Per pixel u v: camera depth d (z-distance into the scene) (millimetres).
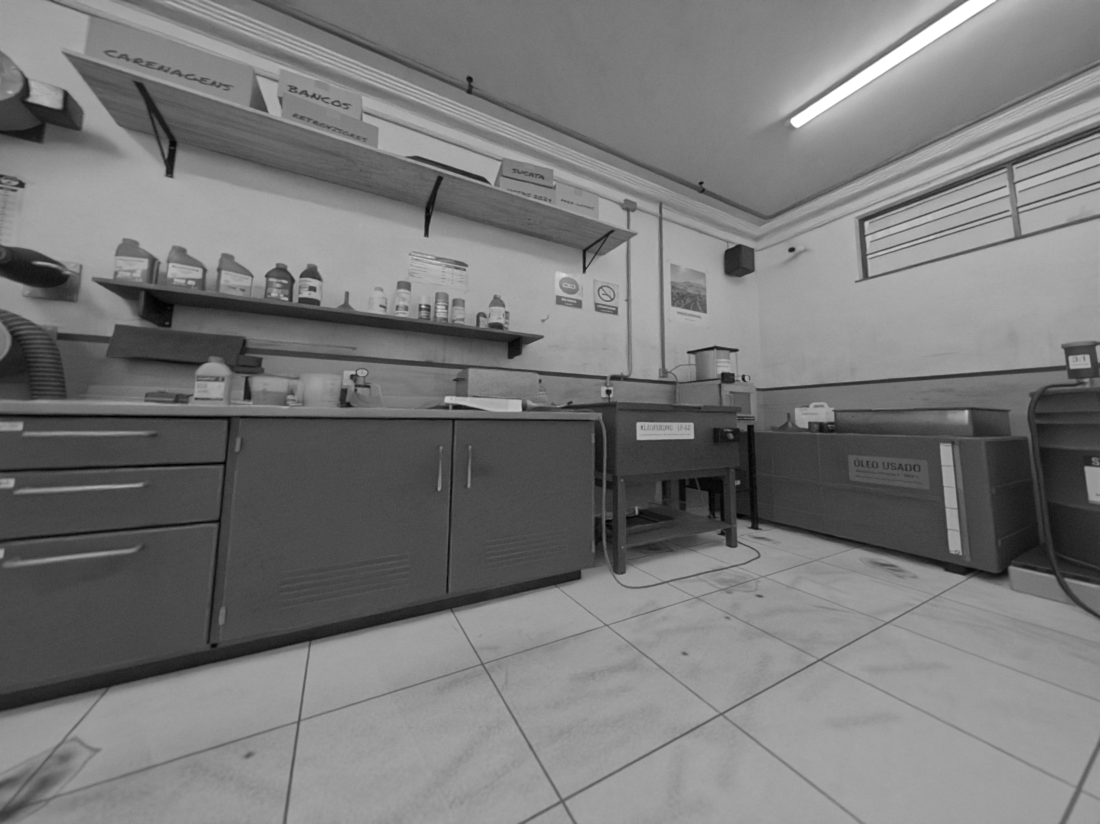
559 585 1474
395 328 1747
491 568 1289
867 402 2475
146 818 603
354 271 1712
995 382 1994
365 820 603
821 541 2048
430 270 1873
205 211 1475
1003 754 732
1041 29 1538
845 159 2302
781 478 2247
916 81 1775
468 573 1250
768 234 3108
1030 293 1909
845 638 1124
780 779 677
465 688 902
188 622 920
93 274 1314
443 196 1790
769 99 1880
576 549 1454
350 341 1680
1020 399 1917
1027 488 1789
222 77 1301
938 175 2217
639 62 1691
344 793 646
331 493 1084
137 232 1377
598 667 983
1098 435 1364
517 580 1351
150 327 1372
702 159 2311
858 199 2579
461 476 1266
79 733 766
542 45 1618
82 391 1278
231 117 1331
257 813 612
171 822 598
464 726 790
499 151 2109
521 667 981
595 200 2018
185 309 1422
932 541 1665
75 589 837
